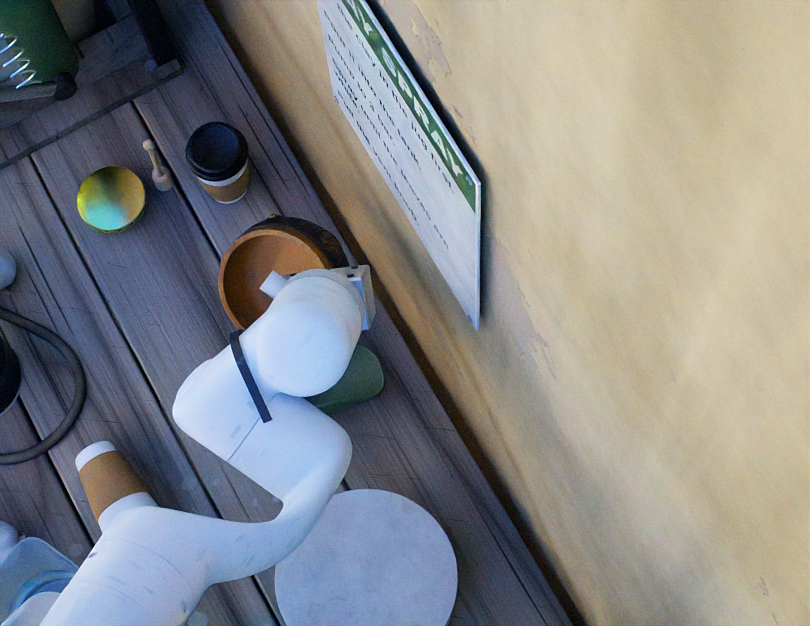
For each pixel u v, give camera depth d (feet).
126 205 5.963
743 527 2.984
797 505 2.602
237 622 5.597
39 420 5.844
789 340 2.254
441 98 3.532
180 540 3.855
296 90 5.520
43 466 5.792
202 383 4.187
